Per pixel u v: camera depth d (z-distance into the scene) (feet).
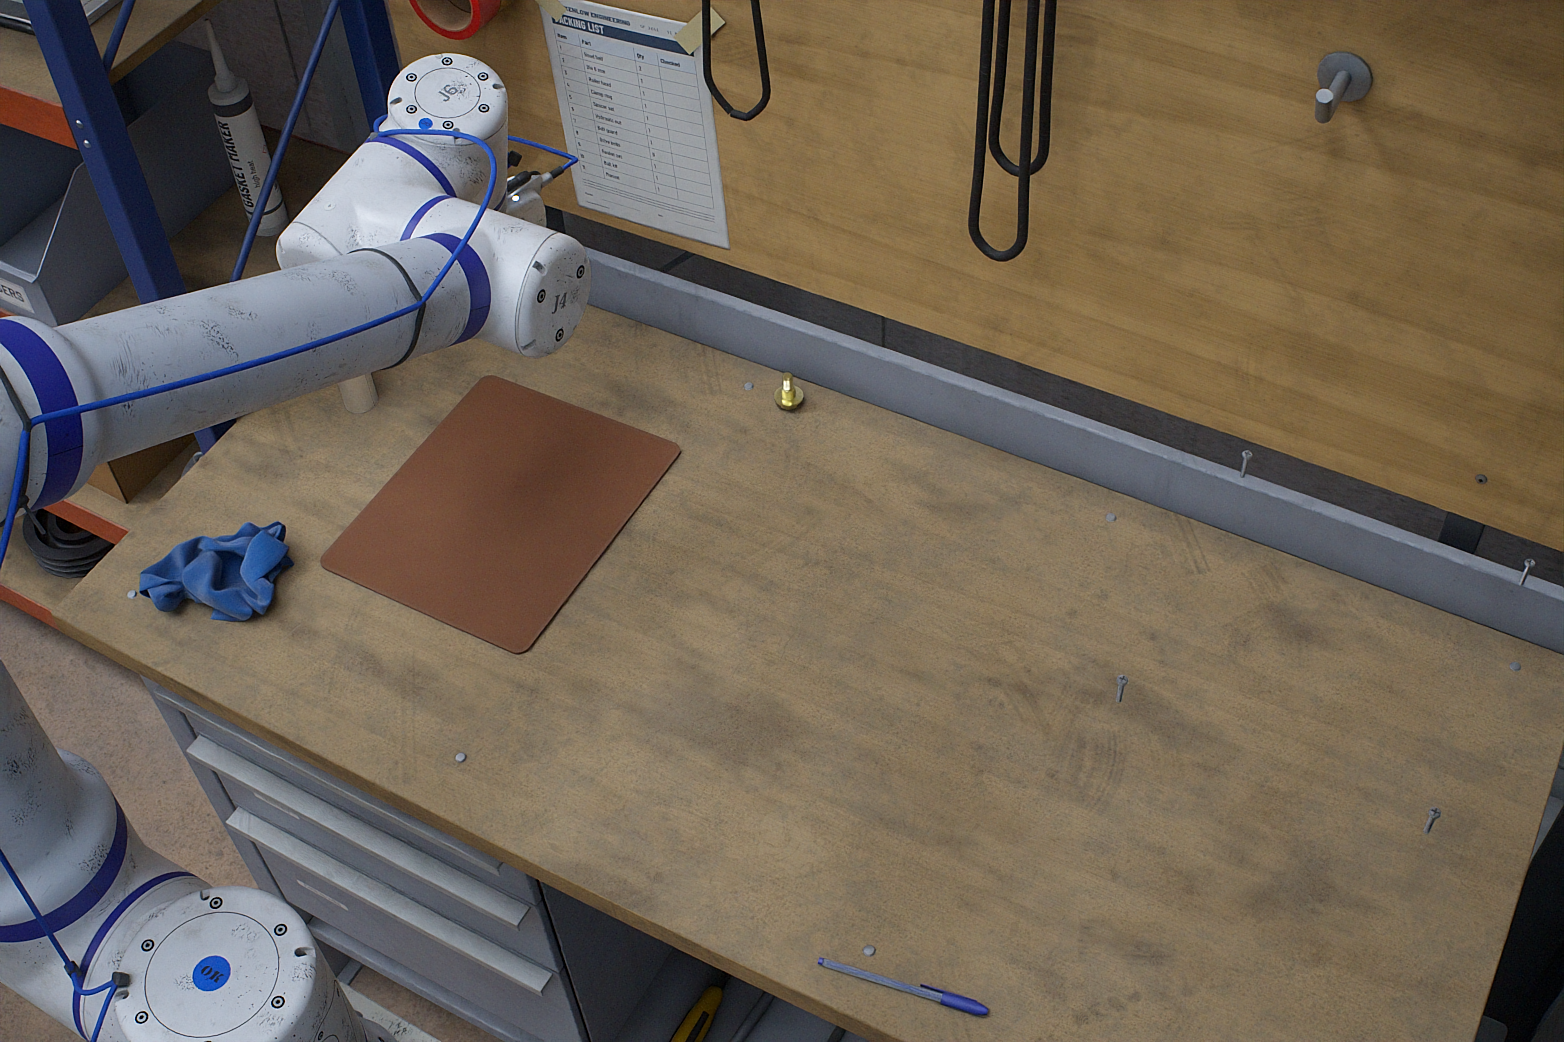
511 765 5.529
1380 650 5.718
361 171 4.495
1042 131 5.147
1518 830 5.240
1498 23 4.329
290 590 6.034
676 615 5.912
